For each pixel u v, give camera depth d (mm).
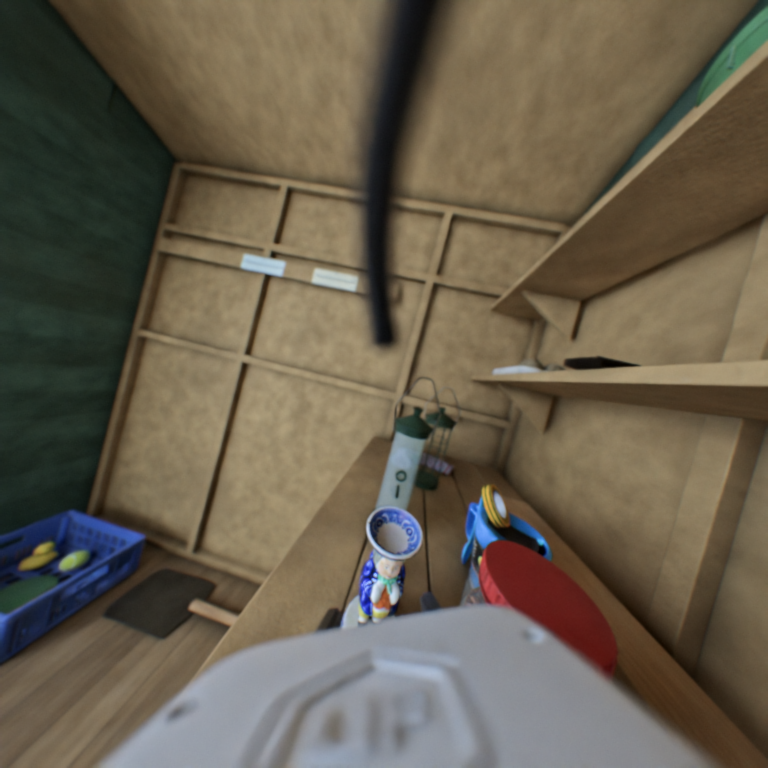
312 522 347
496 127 633
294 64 617
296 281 944
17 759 465
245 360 929
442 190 823
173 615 745
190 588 833
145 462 1004
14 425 748
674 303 393
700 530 268
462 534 405
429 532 389
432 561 328
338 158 811
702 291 356
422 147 719
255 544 950
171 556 937
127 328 962
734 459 259
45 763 468
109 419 984
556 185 723
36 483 829
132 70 721
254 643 193
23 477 795
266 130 785
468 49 523
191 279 991
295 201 948
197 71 683
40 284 725
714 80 251
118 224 857
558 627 130
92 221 794
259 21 562
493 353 863
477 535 303
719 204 287
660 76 493
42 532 819
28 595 699
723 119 213
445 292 883
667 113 532
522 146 657
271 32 574
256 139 820
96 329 874
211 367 978
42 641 629
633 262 421
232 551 959
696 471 285
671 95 512
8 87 598
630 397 304
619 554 372
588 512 448
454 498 530
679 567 277
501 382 599
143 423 1007
